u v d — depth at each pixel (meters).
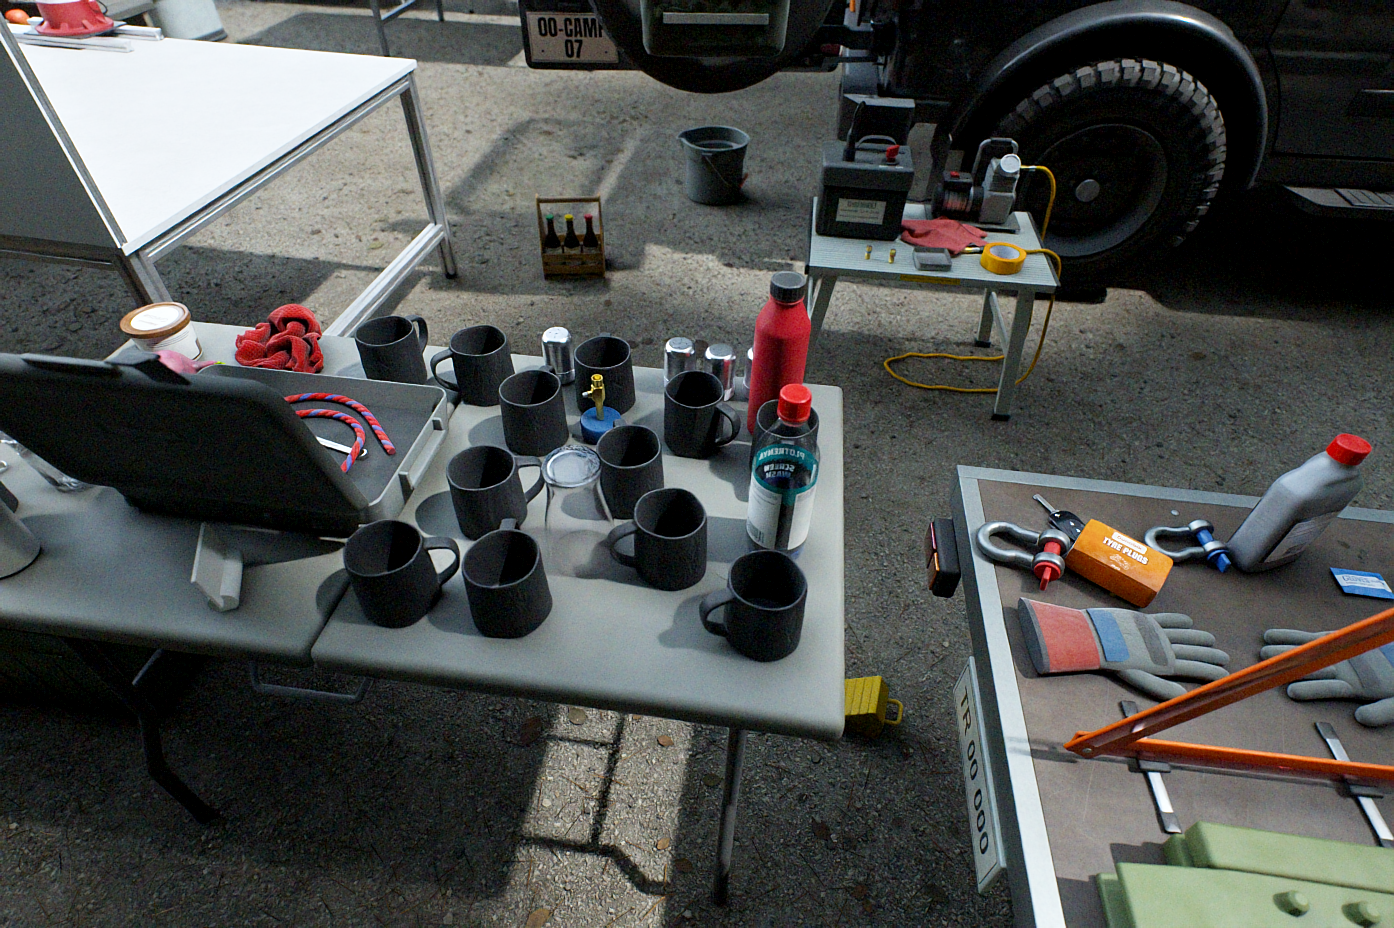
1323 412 2.385
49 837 1.395
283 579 0.903
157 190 1.667
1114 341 2.660
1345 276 3.027
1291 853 0.742
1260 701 0.954
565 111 4.276
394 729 1.555
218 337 1.269
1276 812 0.853
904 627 1.762
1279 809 0.856
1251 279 2.999
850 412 2.343
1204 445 2.259
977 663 1.039
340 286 2.834
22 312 2.658
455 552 0.847
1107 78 2.335
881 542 1.953
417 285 2.851
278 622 0.858
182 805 1.363
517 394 1.078
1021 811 0.846
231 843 1.390
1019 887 0.816
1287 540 1.053
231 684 1.624
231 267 2.919
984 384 2.461
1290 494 1.012
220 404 0.700
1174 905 0.718
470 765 1.503
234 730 1.549
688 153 3.303
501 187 3.511
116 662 1.420
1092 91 2.364
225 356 1.230
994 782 0.924
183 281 2.835
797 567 0.816
